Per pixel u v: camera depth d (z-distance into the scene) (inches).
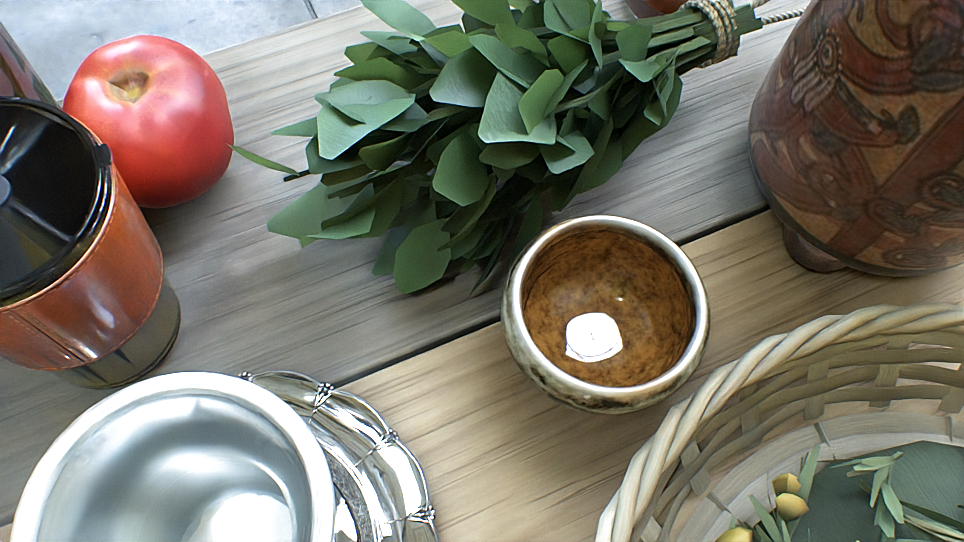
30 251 8.43
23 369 11.93
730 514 11.27
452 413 11.90
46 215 8.61
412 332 12.41
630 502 9.75
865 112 9.96
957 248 11.23
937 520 9.91
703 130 14.19
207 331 12.28
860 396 11.85
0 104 9.16
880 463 10.20
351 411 11.50
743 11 12.62
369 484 11.11
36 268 8.35
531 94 9.83
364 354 12.23
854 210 11.11
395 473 11.16
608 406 10.22
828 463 10.91
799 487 10.11
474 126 10.39
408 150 12.47
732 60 14.86
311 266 12.80
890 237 11.19
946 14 8.46
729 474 11.55
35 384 11.84
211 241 12.91
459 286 12.76
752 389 11.12
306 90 14.20
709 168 13.86
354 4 55.63
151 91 11.46
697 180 13.75
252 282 12.65
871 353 11.47
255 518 11.00
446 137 10.81
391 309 12.55
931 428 11.95
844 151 10.56
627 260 11.76
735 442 11.44
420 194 12.63
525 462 11.64
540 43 11.16
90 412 8.30
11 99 9.11
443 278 12.81
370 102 10.35
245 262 12.78
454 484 11.47
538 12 11.86
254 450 8.98
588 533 11.27
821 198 11.42
